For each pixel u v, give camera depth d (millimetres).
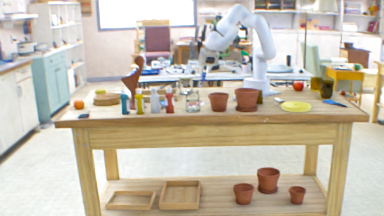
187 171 3458
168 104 1931
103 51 7394
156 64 4223
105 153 2618
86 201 2138
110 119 1901
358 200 2932
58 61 5229
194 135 2008
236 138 2025
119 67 7547
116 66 7535
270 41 2116
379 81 4611
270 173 2563
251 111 1961
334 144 2061
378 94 4681
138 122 1914
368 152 3880
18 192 3090
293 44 7142
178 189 2546
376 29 7183
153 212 2284
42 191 3107
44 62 4724
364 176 3338
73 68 6813
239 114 1925
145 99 2170
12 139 3853
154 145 2021
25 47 4664
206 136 2013
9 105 3770
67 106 5805
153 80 3683
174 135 2003
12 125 3849
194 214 2261
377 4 7115
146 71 3901
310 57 5649
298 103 2044
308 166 2723
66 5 5986
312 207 2324
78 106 2061
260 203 2377
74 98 6311
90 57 7427
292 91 2436
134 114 1953
